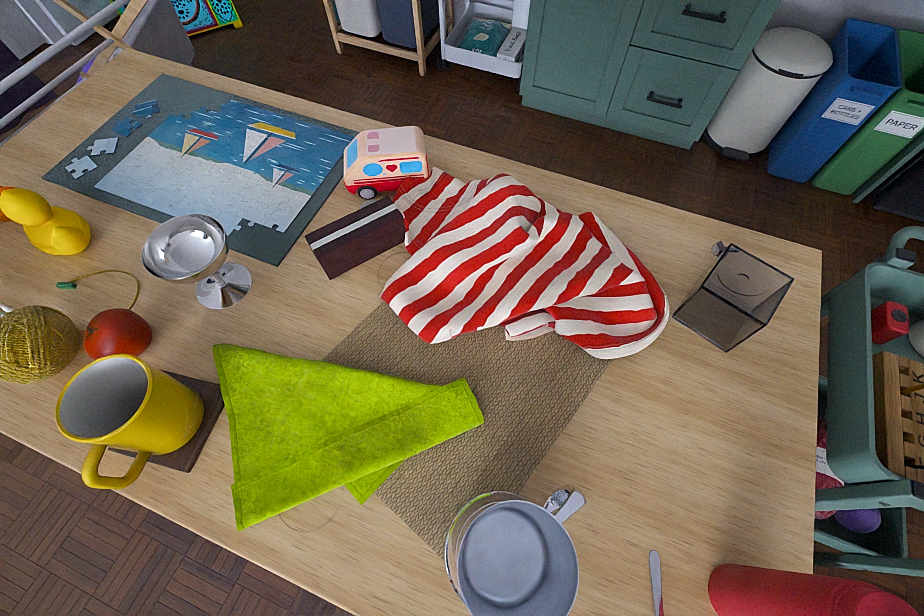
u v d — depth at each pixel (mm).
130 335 473
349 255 546
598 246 557
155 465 454
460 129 1758
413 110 1810
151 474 450
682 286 559
